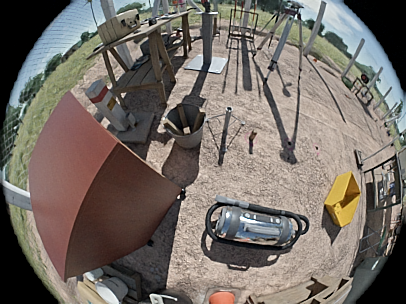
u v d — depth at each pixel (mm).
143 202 415
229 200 707
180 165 972
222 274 670
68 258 98
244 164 976
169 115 867
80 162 176
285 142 1051
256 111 1173
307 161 983
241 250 742
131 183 302
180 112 877
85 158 179
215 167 967
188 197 887
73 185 158
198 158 993
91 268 196
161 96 1081
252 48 1839
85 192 156
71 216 135
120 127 959
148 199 443
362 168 913
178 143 960
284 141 1053
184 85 1312
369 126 1335
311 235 734
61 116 239
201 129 837
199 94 1250
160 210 640
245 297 566
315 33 1261
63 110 251
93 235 205
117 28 386
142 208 428
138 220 439
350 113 1354
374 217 586
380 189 520
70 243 116
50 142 200
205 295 583
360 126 1260
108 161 188
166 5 1320
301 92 1359
